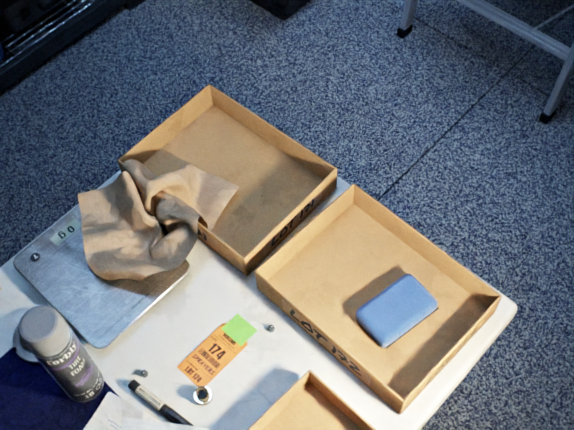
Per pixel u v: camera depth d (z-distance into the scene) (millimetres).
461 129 2428
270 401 1205
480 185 2306
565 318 2054
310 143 2421
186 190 1377
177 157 1475
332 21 2722
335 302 1291
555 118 2439
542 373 1971
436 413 1926
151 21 2762
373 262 1331
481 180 2316
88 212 1386
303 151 1413
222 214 1398
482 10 2357
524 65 2571
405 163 2363
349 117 2473
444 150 2385
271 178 1438
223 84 2575
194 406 1205
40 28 2770
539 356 1997
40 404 1211
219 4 2796
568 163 2339
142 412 1194
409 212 2263
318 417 1183
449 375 1215
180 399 1212
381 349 1241
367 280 1312
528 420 1904
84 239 1330
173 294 1317
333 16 2736
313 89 2546
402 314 1237
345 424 1175
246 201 1412
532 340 2023
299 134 2442
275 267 1314
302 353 1247
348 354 1179
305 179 1434
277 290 1244
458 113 2465
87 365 1141
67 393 1185
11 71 2544
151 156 1479
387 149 2395
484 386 1959
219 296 1311
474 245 2192
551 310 2069
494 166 2343
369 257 1337
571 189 2285
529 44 2625
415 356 1232
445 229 2226
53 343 1026
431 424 1911
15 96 2588
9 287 1336
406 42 2650
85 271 1321
